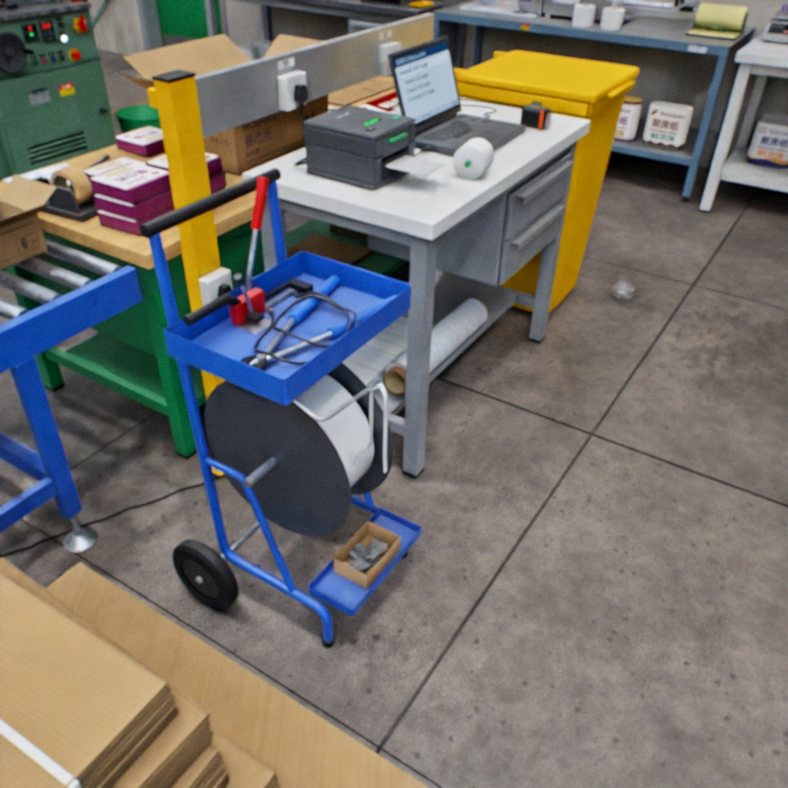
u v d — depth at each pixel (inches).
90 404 101.33
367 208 72.66
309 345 58.99
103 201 77.86
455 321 98.89
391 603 75.25
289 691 67.22
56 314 68.50
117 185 75.78
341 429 64.68
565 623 73.68
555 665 69.85
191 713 46.40
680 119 160.34
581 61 113.91
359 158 74.84
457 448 95.10
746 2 162.17
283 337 60.90
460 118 94.22
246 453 68.88
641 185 172.73
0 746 41.12
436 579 77.84
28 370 67.97
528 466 92.52
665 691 67.92
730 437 97.89
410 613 74.30
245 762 51.60
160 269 56.17
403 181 78.49
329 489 64.49
